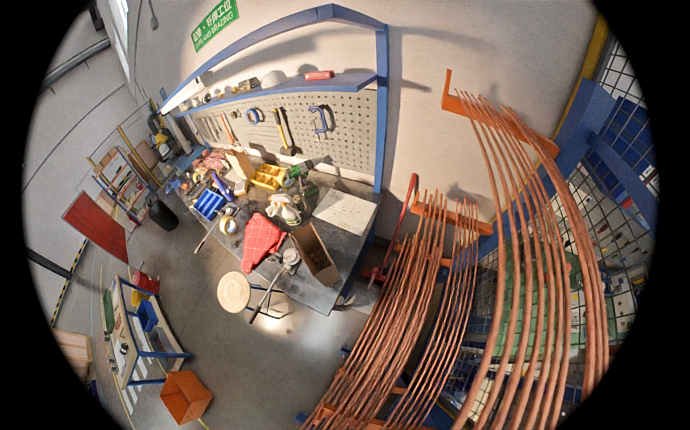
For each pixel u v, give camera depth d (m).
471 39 0.267
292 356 0.970
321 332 1.125
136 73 1.258
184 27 0.461
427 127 0.618
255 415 0.463
